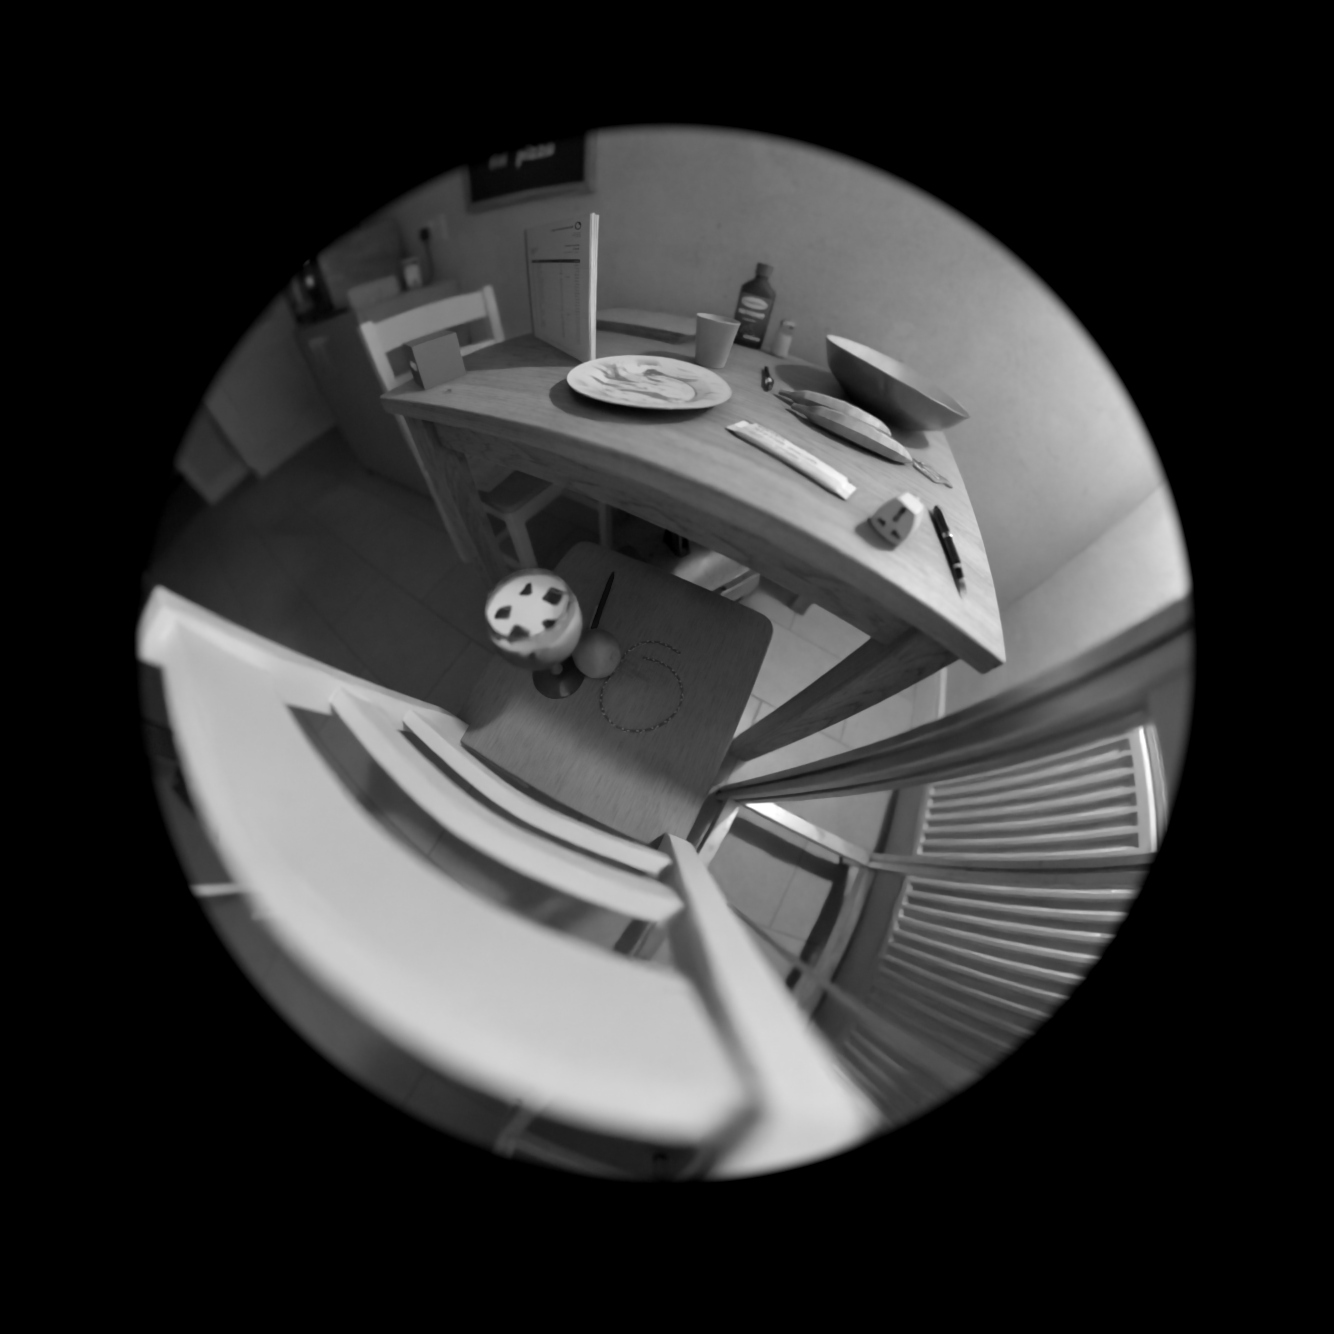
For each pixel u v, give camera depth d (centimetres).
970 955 32.5
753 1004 7.8
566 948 9.9
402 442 89.7
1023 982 20.9
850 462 32.4
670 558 76.9
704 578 81.3
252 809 5.5
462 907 9.4
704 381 34.9
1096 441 30.1
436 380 32.8
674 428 29.9
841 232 30.8
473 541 62.4
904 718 101.9
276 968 36.9
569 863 17.9
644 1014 7.0
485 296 51.4
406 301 53.8
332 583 98.5
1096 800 26.2
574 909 67.4
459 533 61.9
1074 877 20.7
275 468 133.8
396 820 69.1
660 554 76.8
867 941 62.4
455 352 31.5
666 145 23.9
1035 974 19.9
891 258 30.8
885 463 34.6
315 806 8.7
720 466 27.3
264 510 114.1
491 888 66.4
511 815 75.9
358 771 72.4
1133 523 31.5
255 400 93.0
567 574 55.9
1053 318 20.8
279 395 106.4
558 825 26.9
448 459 45.7
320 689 18.0
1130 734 23.9
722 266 46.4
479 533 62.8
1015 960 24.7
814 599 35.0
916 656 30.3
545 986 6.9
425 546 111.1
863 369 34.9
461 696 87.9
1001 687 66.9
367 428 91.2
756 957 11.7
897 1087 23.0
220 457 105.0
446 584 104.3
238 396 80.8
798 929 69.3
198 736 5.3
